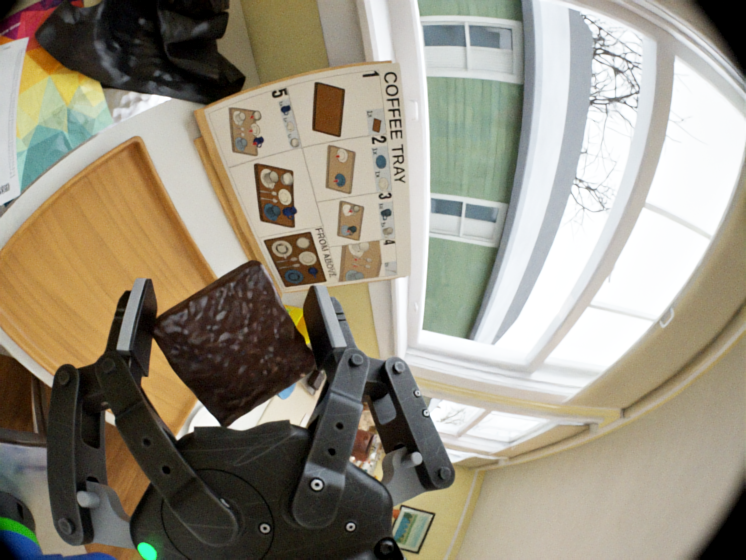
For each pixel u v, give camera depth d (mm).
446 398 1072
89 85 119
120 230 232
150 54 171
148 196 260
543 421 1201
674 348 307
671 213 252
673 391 389
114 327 65
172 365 82
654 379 410
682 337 274
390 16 271
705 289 178
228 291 94
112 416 227
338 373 89
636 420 639
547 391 753
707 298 179
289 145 345
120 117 183
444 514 2487
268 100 291
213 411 92
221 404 94
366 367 96
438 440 81
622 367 456
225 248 427
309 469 55
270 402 637
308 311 125
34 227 113
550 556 613
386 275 553
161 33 157
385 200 424
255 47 329
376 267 535
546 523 915
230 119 303
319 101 300
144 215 261
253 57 340
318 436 65
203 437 56
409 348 1001
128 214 238
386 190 410
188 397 367
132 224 247
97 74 116
